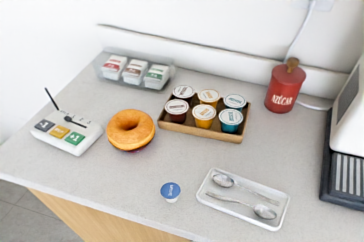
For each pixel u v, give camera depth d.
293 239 0.405
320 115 0.570
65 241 1.354
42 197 0.604
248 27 0.554
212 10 0.550
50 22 0.708
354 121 0.410
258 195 0.436
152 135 0.487
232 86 0.622
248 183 0.455
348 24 0.497
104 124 0.539
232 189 0.450
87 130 0.494
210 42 0.606
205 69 0.641
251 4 0.518
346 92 0.465
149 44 0.634
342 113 0.451
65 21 0.689
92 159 0.486
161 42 0.619
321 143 0.523
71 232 1.383
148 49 0.646
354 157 0.457
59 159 0.484
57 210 0.659
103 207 0.438
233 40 0.586
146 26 0.625
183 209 0.431
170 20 0.595
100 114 0.556
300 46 0.552
